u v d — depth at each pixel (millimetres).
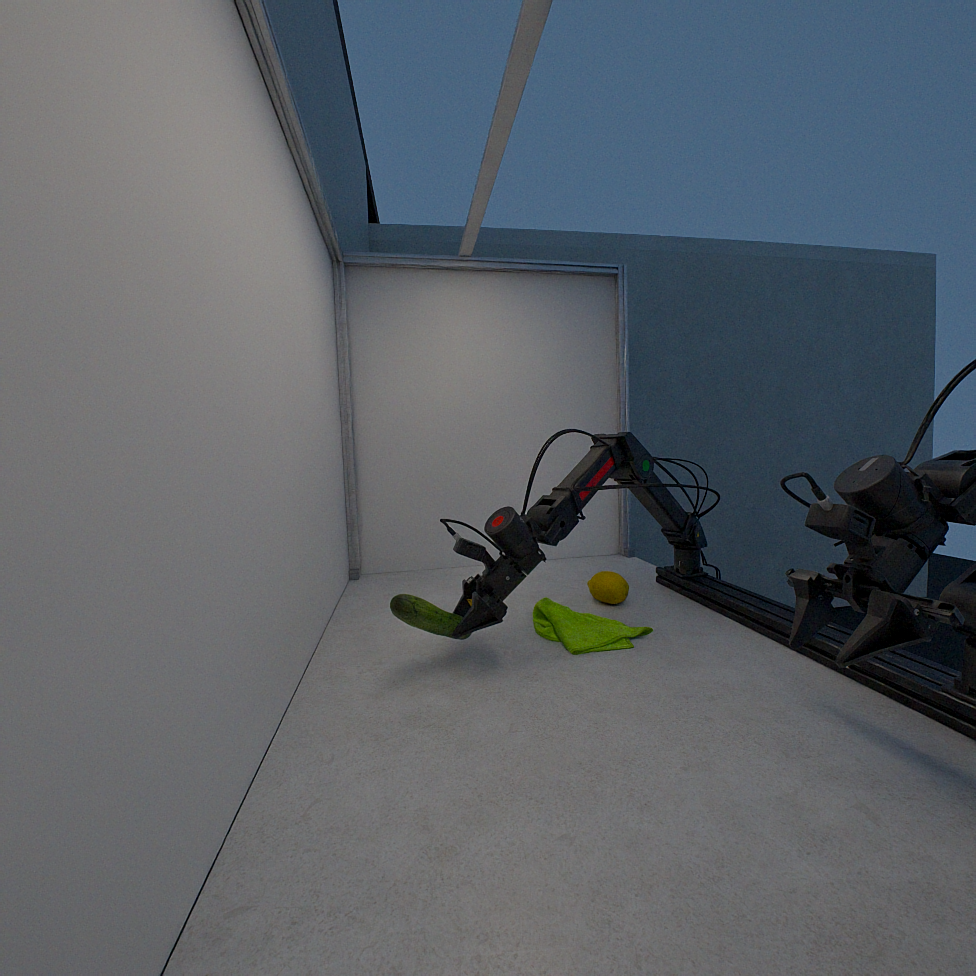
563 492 814
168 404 348
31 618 210
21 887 191
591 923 317
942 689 524
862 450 3304
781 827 392
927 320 3317
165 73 354
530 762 495
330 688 672
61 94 239
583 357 1429
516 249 2823
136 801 279
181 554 357
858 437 3291
